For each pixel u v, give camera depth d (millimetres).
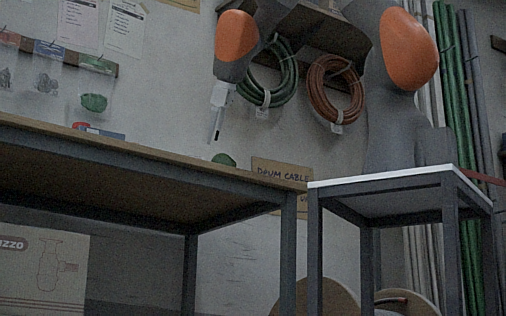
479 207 2081
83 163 2179
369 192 1977
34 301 1966
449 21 3867
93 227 2655
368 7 2181
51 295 1989
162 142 2889
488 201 2151
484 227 2153
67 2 2794
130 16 2933
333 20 3211
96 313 2592
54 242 2026
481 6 4238
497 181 3198
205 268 2871
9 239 1975
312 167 3280
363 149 3476
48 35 2723
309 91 3276
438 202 2152
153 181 2322
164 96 2940
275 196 2342
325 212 3265
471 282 3355
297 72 3221
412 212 2256
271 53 3273
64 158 2143
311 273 1987
